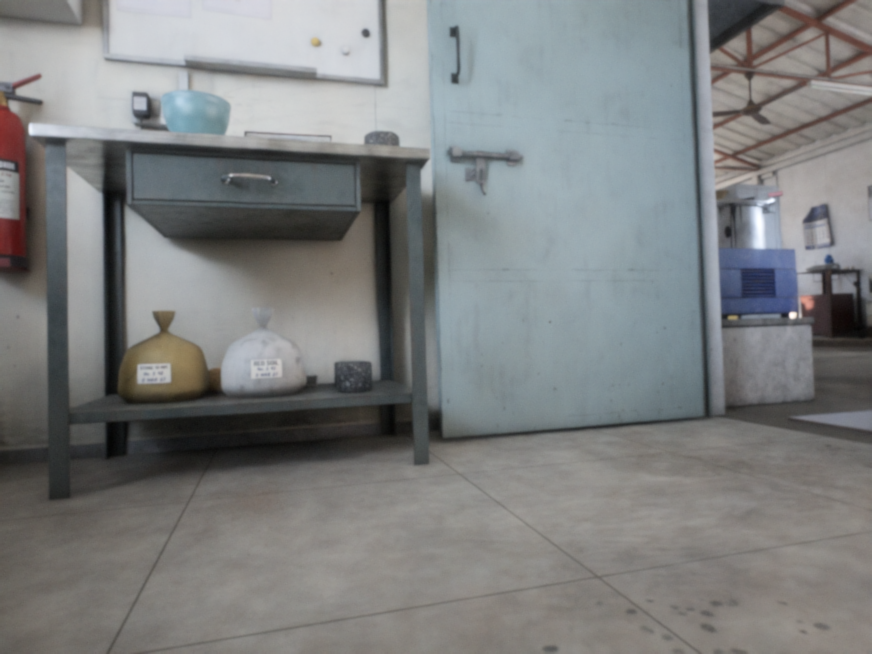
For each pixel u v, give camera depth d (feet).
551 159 6.149
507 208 5.986
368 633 2.088
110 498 3.998
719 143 30.529
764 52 22.229
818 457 4.590
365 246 6.245
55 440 4.024
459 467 4.610
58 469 4.023
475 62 5.944
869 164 25.720
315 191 4.599
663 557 2.696
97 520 3.512
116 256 5.517
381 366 6.195
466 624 2.132
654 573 2.524
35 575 2.702
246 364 4.679
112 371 5.473
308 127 6.120
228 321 5.828
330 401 4.577
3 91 5.094
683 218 6.593
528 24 6.129
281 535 3.149
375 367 6.229
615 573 2.536
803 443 5.136
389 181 5.416
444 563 2.702
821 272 26.822
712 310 6.891
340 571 2.645
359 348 6.188
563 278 6.139
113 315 5.492
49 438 4.014
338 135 6.206
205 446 5.720
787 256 7.968
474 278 5.857
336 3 6.204
